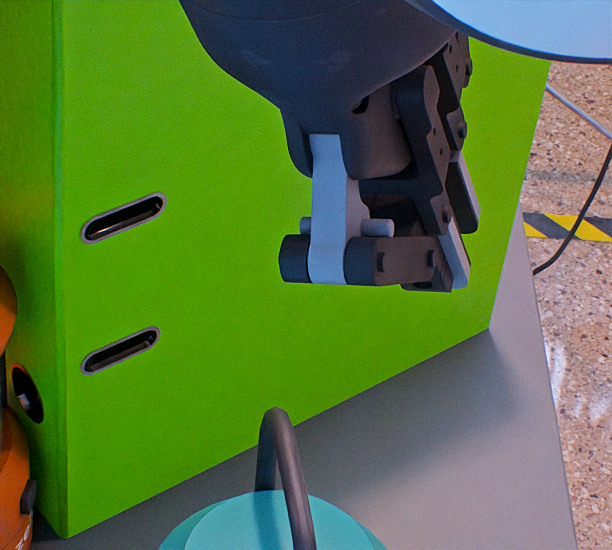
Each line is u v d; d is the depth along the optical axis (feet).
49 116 2.091
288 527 1.988
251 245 2.495
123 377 2.496
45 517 2.690
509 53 2.612
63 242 2.225
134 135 2.184
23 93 2.133
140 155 2.216
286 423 1.897
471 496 2.817
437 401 2.972
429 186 1.445
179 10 2.093
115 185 2.221
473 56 2.556
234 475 2.801
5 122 2.217
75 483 2.587
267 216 2.476
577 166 7.884
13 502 2.472
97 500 2.654
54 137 2.104
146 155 2.223
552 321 7.077
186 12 1.262
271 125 2.351
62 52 2.011
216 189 2.361
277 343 2.703
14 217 2.315
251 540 1.967
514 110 2.722
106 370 2.459
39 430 2.555
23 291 2.391
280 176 2.436
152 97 2.161
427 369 3.029
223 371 2.655
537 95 2.738
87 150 2.145
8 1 2.068
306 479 2.810
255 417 2.799
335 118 1.278
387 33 1.207
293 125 1.297
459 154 1.576
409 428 2.918
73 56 2.027
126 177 2.225
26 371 2.500
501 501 2.814
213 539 1.971
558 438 2.935
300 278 1.334
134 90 2.132
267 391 2.773
